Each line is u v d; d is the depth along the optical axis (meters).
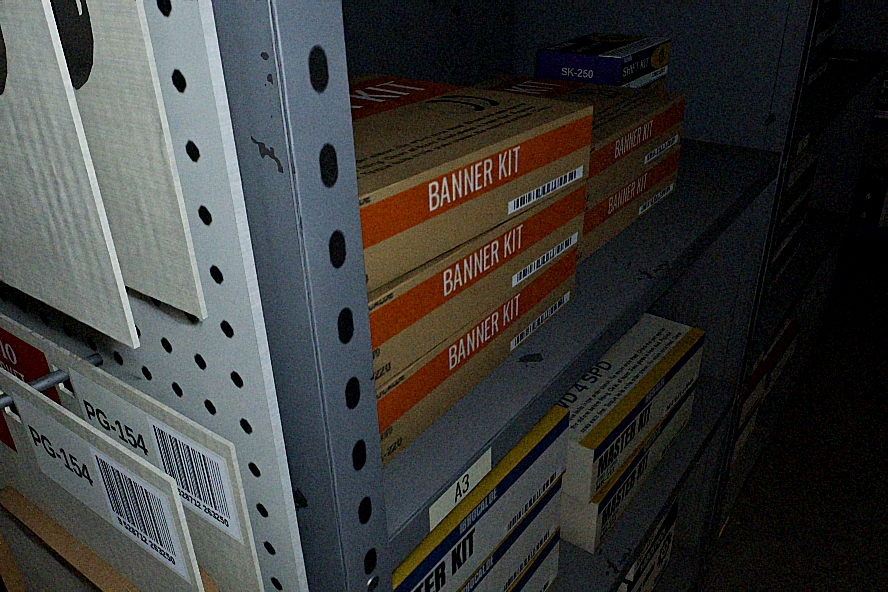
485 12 1.132
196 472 0.326
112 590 0.354
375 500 0.388
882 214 2.762
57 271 0.262
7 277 0.294
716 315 1.193
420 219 0.441
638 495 0.997
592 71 0.936
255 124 0.284
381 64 0.971
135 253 0.280
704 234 0.798
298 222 0.293
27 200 0.253
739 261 1.134
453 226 0.469
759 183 0.952
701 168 0.980
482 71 1.166
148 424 0.337
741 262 1.133
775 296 1.488
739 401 1.240
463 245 0.482
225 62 0.280
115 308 0.245
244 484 0.352
